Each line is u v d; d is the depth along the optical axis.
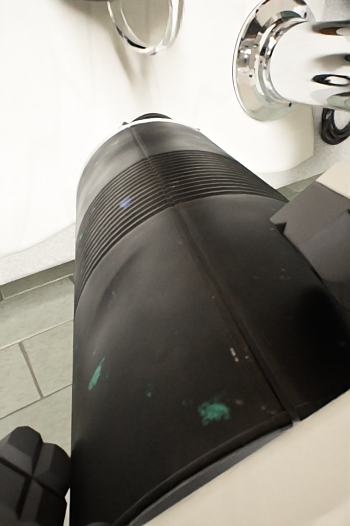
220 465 0.144
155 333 0.073
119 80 0.352
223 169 0.138
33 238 0.373
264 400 0.052
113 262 0.106
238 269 0.078
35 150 0.339
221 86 0.412
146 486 0.053
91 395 0.079
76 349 0.104
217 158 0.151
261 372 0.056
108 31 0.329
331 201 0.055
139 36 0.344
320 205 0.056
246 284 0.073
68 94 0.334
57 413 0.391
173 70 0.375
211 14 0.371
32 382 0.427
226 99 0.423
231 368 0.058
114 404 0.069
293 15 0.407
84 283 0.120
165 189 0.124
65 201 0.374
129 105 0.367
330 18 0.452
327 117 0.493
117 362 0.076
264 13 0.391
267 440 0.149
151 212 0.113
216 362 0.060
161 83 0.375
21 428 0.083
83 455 0.072
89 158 0.217
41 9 0.297
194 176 0.129
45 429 0.376
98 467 0.064
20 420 0.387
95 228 0.138
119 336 0.081
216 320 0.068
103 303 0.098
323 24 0.358
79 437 0.078
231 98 0.426
